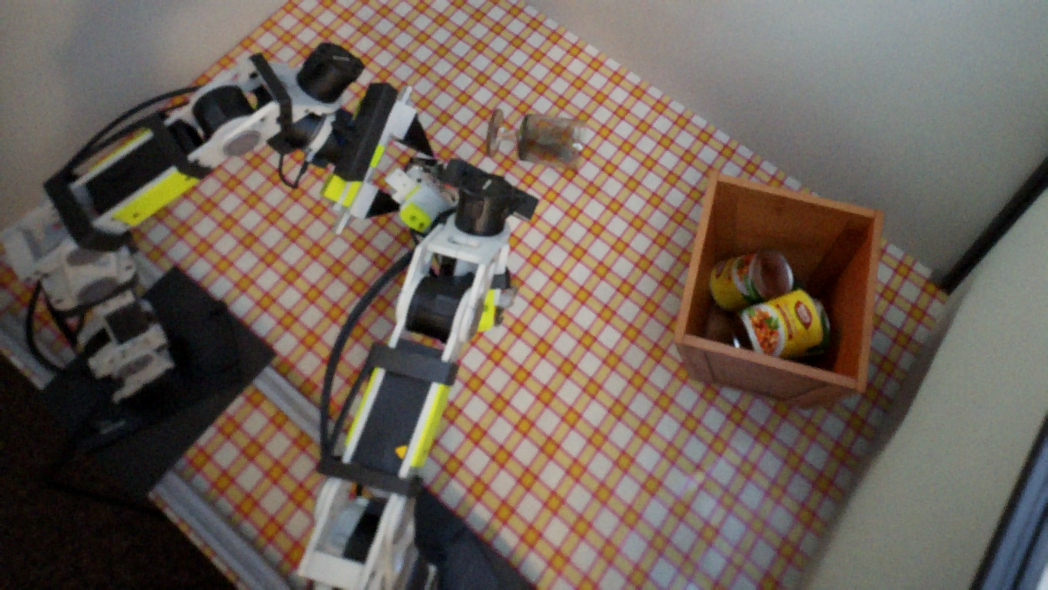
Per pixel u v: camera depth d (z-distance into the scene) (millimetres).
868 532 980
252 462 1398
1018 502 459
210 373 1418
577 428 1429
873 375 1481
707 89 1620
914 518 795
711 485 1393
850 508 1222
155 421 1388
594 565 1337
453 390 1454
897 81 1261
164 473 1357
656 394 1457
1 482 2068
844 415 1449
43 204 1077
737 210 1379
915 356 1499
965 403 867
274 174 1637
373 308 1517
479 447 1412
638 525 1364
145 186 1073
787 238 1407
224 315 1463
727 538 1358
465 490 1382
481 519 1363
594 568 1335
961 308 1303
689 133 1697
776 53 1400
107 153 1652
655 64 1678
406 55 1771
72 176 1103
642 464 1405
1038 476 465
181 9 1616
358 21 1809
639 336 1503
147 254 1558
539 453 1410
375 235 1582
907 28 1171
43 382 1453
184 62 1687
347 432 1420
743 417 1443
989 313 1038
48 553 2001
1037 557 447
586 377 1468
